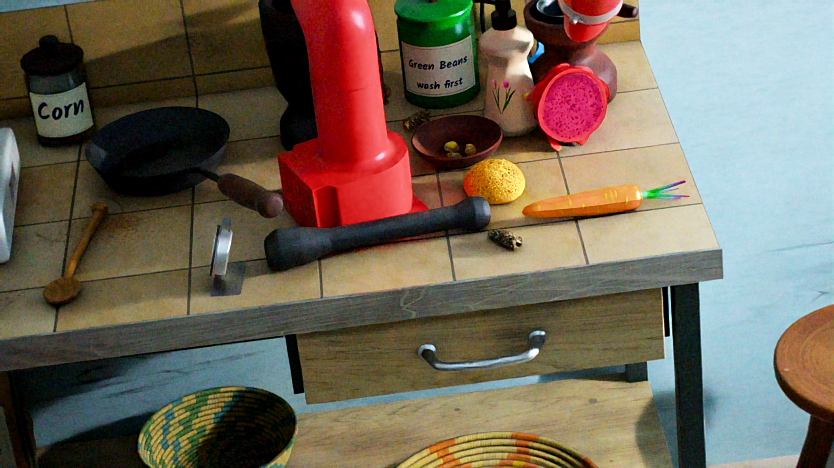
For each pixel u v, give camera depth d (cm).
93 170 265.1
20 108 279.2
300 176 242.1
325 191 239.9
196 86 279.5
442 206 248.3
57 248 249.0
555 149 256.8
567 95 255.2
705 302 303.5
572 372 307.8
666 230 238.5
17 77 276.9
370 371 240.4
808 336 287.1
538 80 265.2
